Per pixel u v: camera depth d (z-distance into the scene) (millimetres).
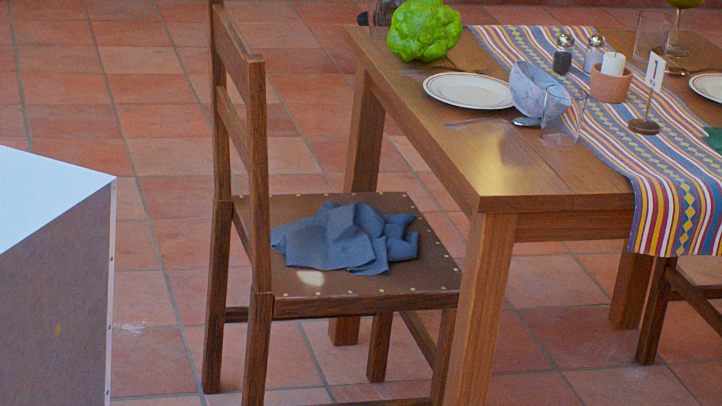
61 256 1853
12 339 1786
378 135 2957
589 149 2421
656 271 3147
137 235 3574
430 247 2665
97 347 2023
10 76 4507
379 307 2490
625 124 2552
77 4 5270
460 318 2368
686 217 2280
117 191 3800
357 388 3019
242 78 2324
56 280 1857
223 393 2950
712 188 2306
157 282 3357
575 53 2911
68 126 4179
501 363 3179
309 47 5097
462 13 5696
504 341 3272
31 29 4951
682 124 2583
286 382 3011
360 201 2824
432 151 2400
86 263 1925
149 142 4132
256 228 2355
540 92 2451
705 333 3413
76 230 1874
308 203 2789
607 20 5824
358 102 2928
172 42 4991
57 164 1964
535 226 2304
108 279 2001
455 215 3890
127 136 4158
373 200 2835
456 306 2536
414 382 3065
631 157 2404
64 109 4299
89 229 1909
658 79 2477
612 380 3162
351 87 4759
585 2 5981
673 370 3234
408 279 2535
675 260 3120
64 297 1890
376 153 2975
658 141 2490
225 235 2777
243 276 3430
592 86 2653
